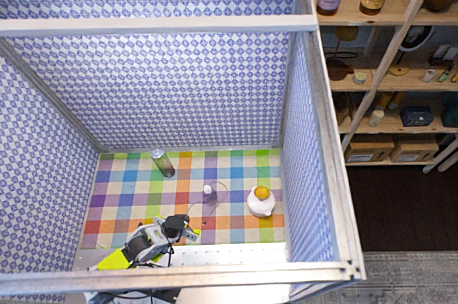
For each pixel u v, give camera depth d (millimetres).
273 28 584
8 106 835
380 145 1916
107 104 1058
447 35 1425
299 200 894
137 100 1044
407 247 1985
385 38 1436
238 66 919
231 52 869
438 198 2144
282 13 762
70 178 1107
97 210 1199
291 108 1003
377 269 1915
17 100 868
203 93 1024
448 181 2206
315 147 643
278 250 1135
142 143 1300
